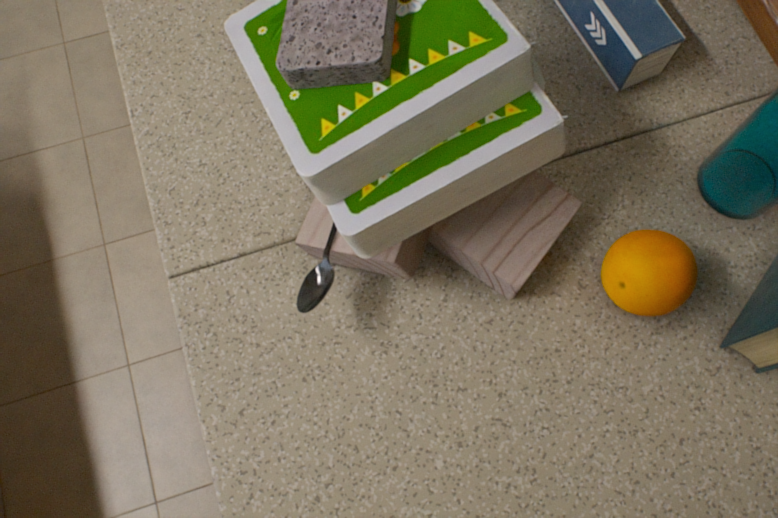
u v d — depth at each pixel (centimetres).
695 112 54.8
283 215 51.6
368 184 41.3
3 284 144.7
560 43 57.0
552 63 56.4
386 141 38.5
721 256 50.5
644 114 54.7
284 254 50.6
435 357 47.9
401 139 39.0
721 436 46.0
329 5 40.3
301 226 51.3
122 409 135.6
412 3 41.2
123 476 131.2
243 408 46.7
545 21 57.8
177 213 51.7
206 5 58.4
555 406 46.7
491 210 48.0
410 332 48.5
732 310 49.0
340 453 45.6
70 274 145.4
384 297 49.4
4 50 165.3
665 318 48.8
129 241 148.0
